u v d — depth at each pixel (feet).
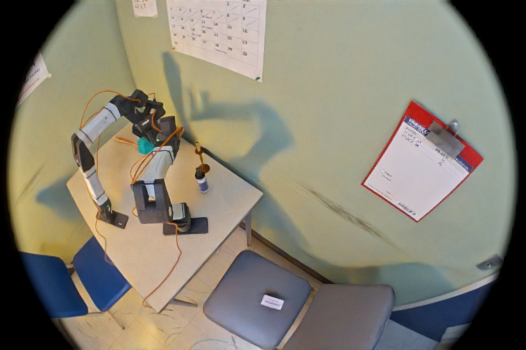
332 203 2.768
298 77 1.843
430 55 0.997
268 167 3.118
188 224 2.955
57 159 3.128
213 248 2.991
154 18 2.275
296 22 1.457
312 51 1.577
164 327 4.169
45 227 3.261
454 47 0.824
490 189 1.148
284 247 4.906
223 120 3.006
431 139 1.334
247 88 2.315
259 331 3.128
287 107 2.173
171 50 2.583
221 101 2.742
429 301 2.677
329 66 1.586
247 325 3.175
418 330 4.043
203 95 2.882
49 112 2.533
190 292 4.738
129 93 4.061
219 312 3.274
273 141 2.672
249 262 3.787
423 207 1.795
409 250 2.360
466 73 0.869
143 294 2.533
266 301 3.108
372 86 1.471
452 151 1.243
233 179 3.587
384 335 4.127
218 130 3.260
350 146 2.009
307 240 3.941
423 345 3.727
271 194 3.588
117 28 2.866
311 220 3.373
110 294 3.171
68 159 3.399
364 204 2.400
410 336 3.984
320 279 4.991
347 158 2.131
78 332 3.471
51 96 2.422
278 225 4.256
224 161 3.819
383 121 1.608
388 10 0.975
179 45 2.417
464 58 0.815
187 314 4.431
